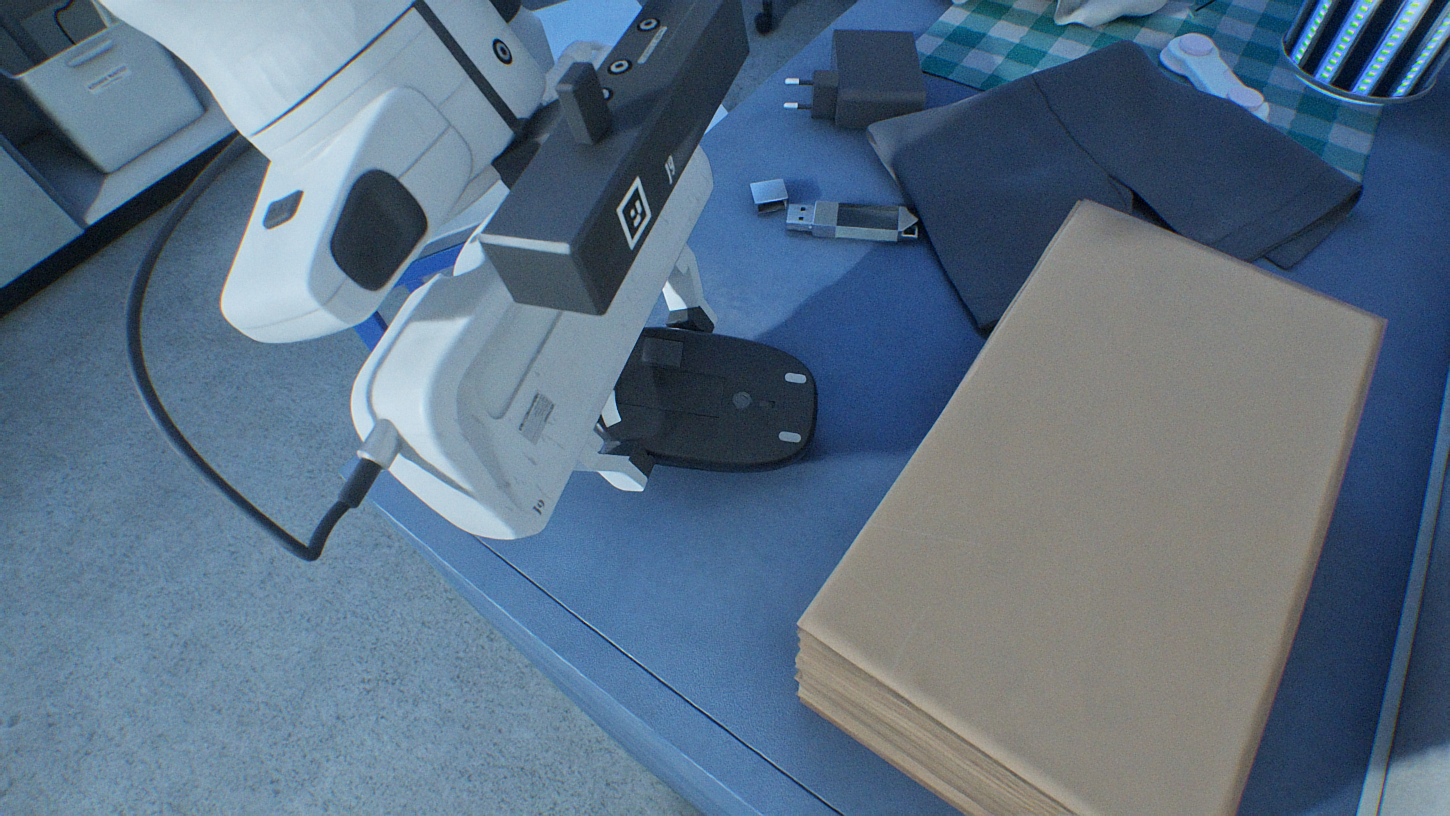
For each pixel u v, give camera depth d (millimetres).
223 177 2049
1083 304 292
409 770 1126
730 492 354
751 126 516
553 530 349
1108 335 283
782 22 2296
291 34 190
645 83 212
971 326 402
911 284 422
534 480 265
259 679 1220
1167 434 256
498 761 1127
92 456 1514
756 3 2376
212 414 1556
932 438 263
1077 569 231
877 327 406
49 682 1236
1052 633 221
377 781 1118
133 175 1890
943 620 225
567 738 1141
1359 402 258
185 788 1125
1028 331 287
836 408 378
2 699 1222
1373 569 310
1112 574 230
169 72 1909
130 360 217
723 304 422
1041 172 449
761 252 444
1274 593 222
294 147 211
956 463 256
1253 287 292
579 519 351
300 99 199
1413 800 245
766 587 327
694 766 293
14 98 1978
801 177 481
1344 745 272
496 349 257
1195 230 428
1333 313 282
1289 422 256
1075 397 268
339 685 1208
